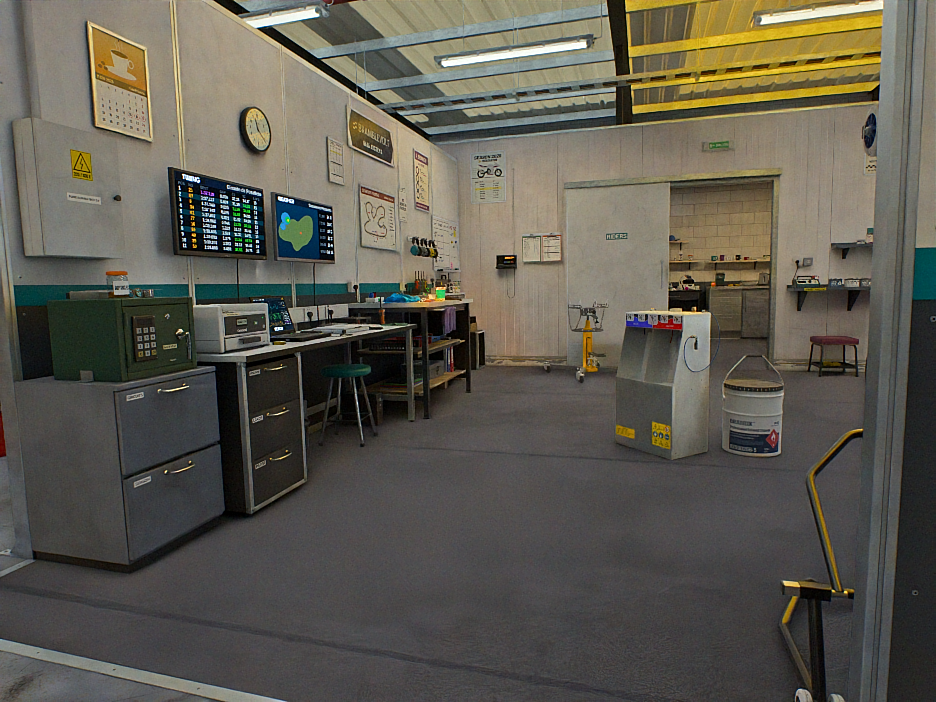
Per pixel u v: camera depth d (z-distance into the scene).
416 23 7.094
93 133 2.365
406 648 1.657
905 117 0.890
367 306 4.582
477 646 1.659
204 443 2.453
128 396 2.085
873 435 0.955
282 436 2.834
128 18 2.657
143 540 2.153
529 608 1.849
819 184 6.257
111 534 2.122
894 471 0.942
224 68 3.274
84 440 2.109
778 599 1.863
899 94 0.885
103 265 2.551
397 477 3.160
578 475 3.124
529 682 1.503
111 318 2.088
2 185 2.137
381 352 4.645
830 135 6.178
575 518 2.552
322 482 3.105
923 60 0.872
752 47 8.035
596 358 7.065
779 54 8.302
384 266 5.333
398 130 5.605
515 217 7.235
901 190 0.902
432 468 3.303
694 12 6.956
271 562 2.201
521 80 9.169
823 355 6.427
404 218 5.745
